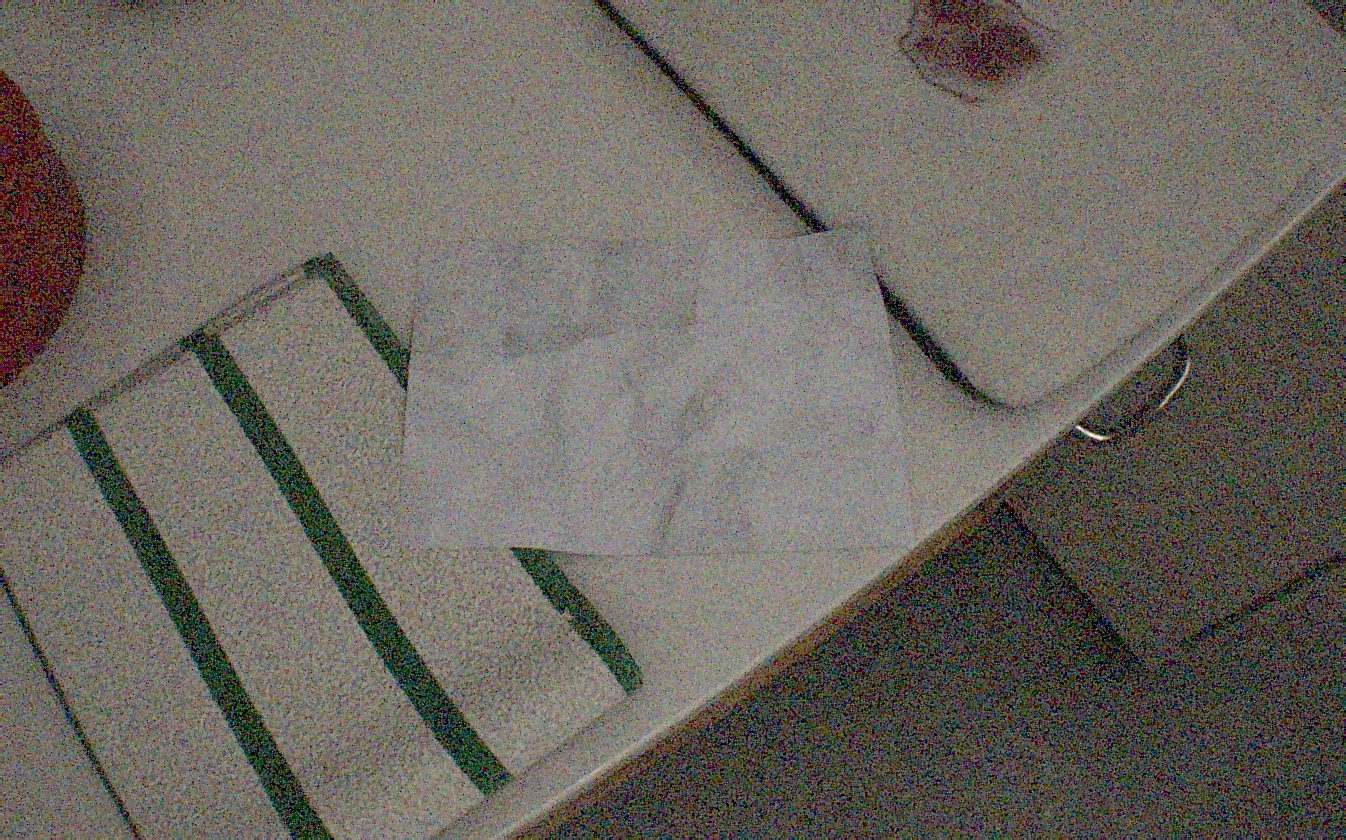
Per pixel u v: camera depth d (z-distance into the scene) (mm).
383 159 544
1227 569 1010
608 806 1197
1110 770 1204
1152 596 1151
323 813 381
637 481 464
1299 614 1288
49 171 480
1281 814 1162
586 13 591
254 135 552
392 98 563
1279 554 929
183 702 410
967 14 566
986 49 554
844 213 509
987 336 476
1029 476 1262
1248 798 1175
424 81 568
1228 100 547
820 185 518
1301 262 757
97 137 552
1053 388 470
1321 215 719
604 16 590
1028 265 497
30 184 455
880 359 492
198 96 565
